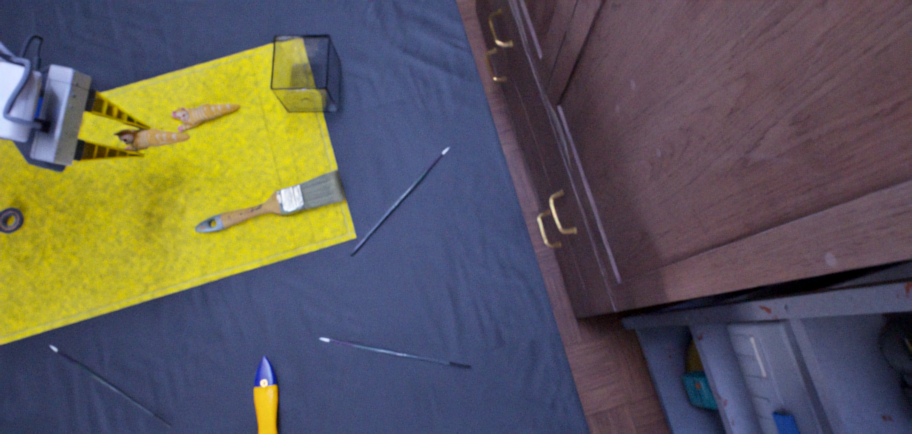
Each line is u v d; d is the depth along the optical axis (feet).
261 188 2.502
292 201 2.429
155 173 2.517
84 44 2.663
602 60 2.877
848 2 1.310
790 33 1.522
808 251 1.661
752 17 1.656
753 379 3.555
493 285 2.427
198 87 2.603
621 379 5.252
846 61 1.363
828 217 1.539
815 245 1.623
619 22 2.555
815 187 1.593
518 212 2.493
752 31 1.673
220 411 2.318
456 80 2.623
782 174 1.722
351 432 2.302
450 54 2.651
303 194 2.436
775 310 2.754
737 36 1.750
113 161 2.528
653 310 5.384
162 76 2.615
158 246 2.448
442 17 2.691
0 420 2.308
